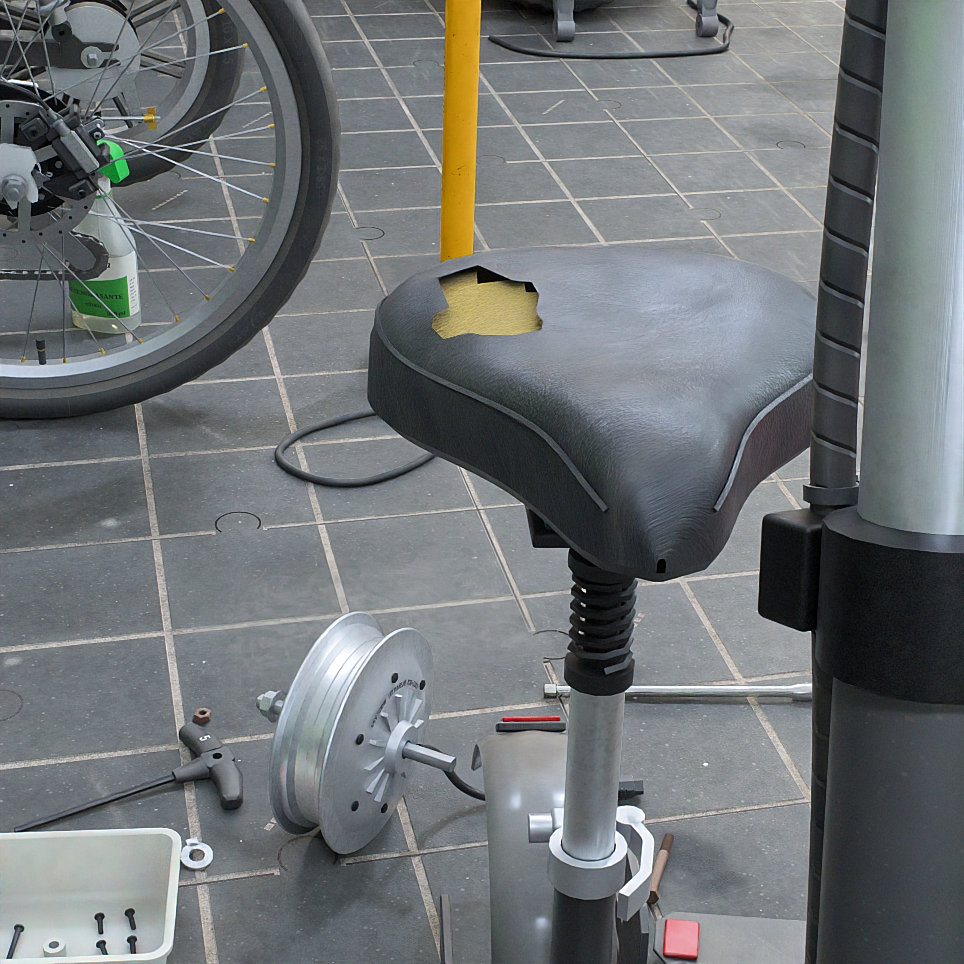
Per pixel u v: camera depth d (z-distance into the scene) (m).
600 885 0.925
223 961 1.273
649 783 1.460
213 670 1.574
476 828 1.405
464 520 1.809
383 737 1.325
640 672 1.593
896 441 0.346
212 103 2.437
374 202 2.561
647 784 1.459
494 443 0.780
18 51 2.283
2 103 1.687
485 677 1.579
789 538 0.377
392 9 3.443
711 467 0.708
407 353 0.824
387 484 1.867
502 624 1.651
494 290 0.844
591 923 0.939
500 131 2.847
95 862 1.309
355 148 2.756
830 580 0.358
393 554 1.749
